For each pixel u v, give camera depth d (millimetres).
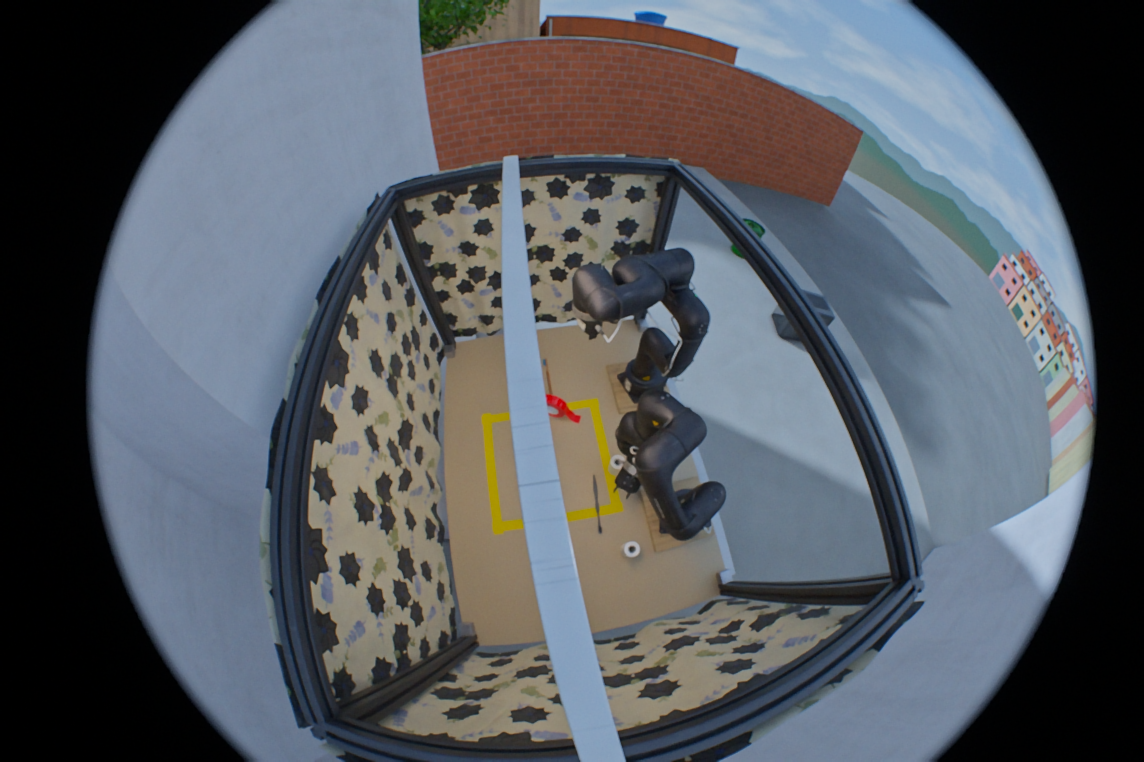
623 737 170
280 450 258
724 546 874
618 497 943
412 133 901
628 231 940
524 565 822
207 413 219
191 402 186
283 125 221
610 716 160
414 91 798
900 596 202
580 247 972
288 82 157
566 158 667
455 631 685
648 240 994
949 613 578
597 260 1025
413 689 307
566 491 944
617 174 764
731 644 441
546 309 1209
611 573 825
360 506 452
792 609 482
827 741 406
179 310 125
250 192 215
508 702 332
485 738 212
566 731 242
